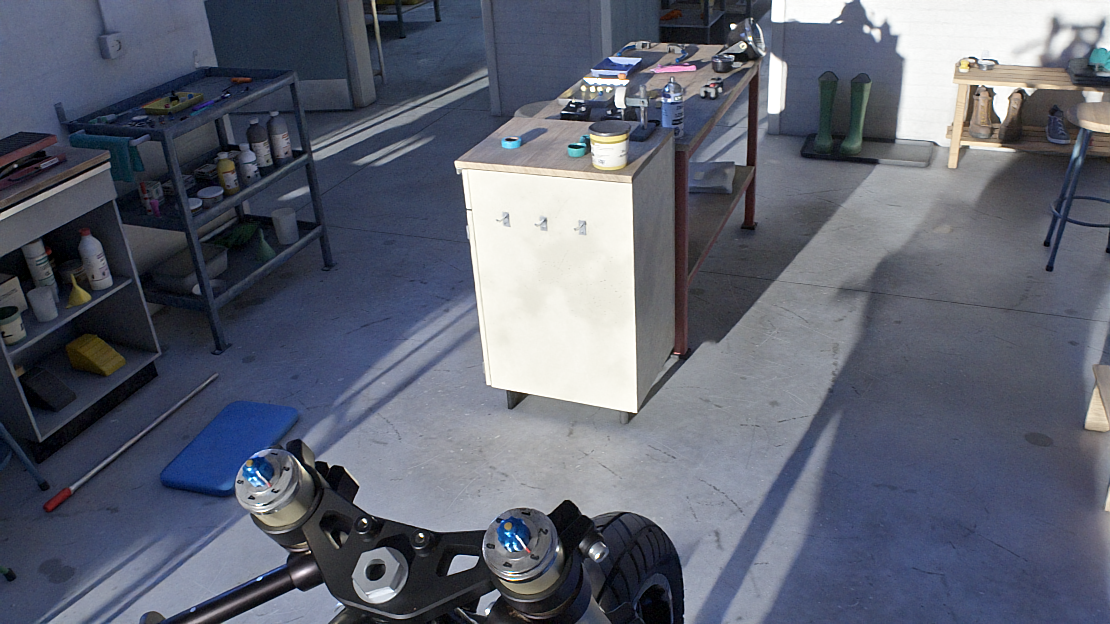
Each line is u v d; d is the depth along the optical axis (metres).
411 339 3.574
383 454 2.957
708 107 3.234
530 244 2.783
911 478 2.692
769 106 5.273
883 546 2.464
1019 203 4.307
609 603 1.090
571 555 0.653
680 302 3.235
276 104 6.314
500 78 5.846
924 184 4.569
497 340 3.006
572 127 2.945
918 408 2.983
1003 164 4.736
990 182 4.542
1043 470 2.679
